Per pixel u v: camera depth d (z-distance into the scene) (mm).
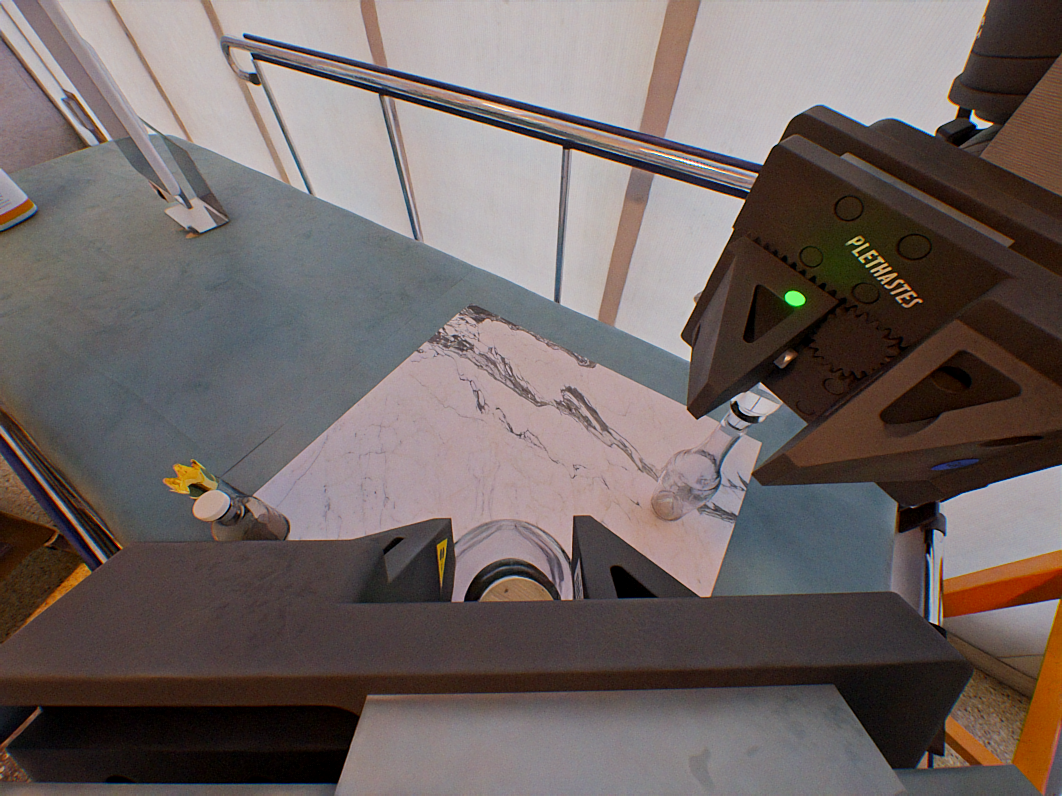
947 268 83
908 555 561
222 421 528
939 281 85
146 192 890
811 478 95
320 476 482
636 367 599
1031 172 92
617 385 576
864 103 457
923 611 496
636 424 536
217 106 1223
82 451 497
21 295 673
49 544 1007
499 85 685
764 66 483
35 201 861
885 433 80
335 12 767
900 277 91
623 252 766
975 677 971
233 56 856
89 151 1015
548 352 612
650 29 520
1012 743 895
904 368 81
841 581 421
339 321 647
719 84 519
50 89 1979
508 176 801
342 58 701
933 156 99
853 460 82
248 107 1134
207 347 607
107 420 525
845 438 83
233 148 1341
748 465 502
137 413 533
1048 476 608
